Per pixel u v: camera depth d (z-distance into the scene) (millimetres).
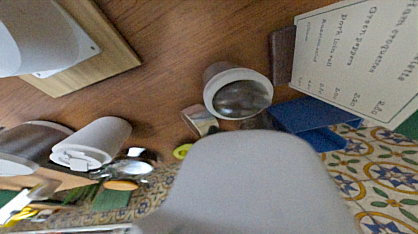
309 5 150
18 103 246
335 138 236
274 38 161
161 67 201
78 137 198
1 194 631
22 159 218
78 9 139
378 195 474
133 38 170
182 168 65
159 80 217
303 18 139
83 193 1238
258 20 159
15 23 103
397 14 76
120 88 227
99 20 146
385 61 90
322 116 192
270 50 178
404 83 85
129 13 151
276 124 247
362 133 669
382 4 80
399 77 86
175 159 444
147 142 360
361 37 97
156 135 336
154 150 394
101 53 172
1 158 201
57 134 274
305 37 146
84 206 1177
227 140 58
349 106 128
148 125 305
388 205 446
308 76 166
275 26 164
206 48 182
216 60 195
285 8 151
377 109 106
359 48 101
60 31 136
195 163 58
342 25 106
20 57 114
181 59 192
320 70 144
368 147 608
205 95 121
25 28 109
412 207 422
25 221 1411
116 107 260
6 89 223
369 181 514
